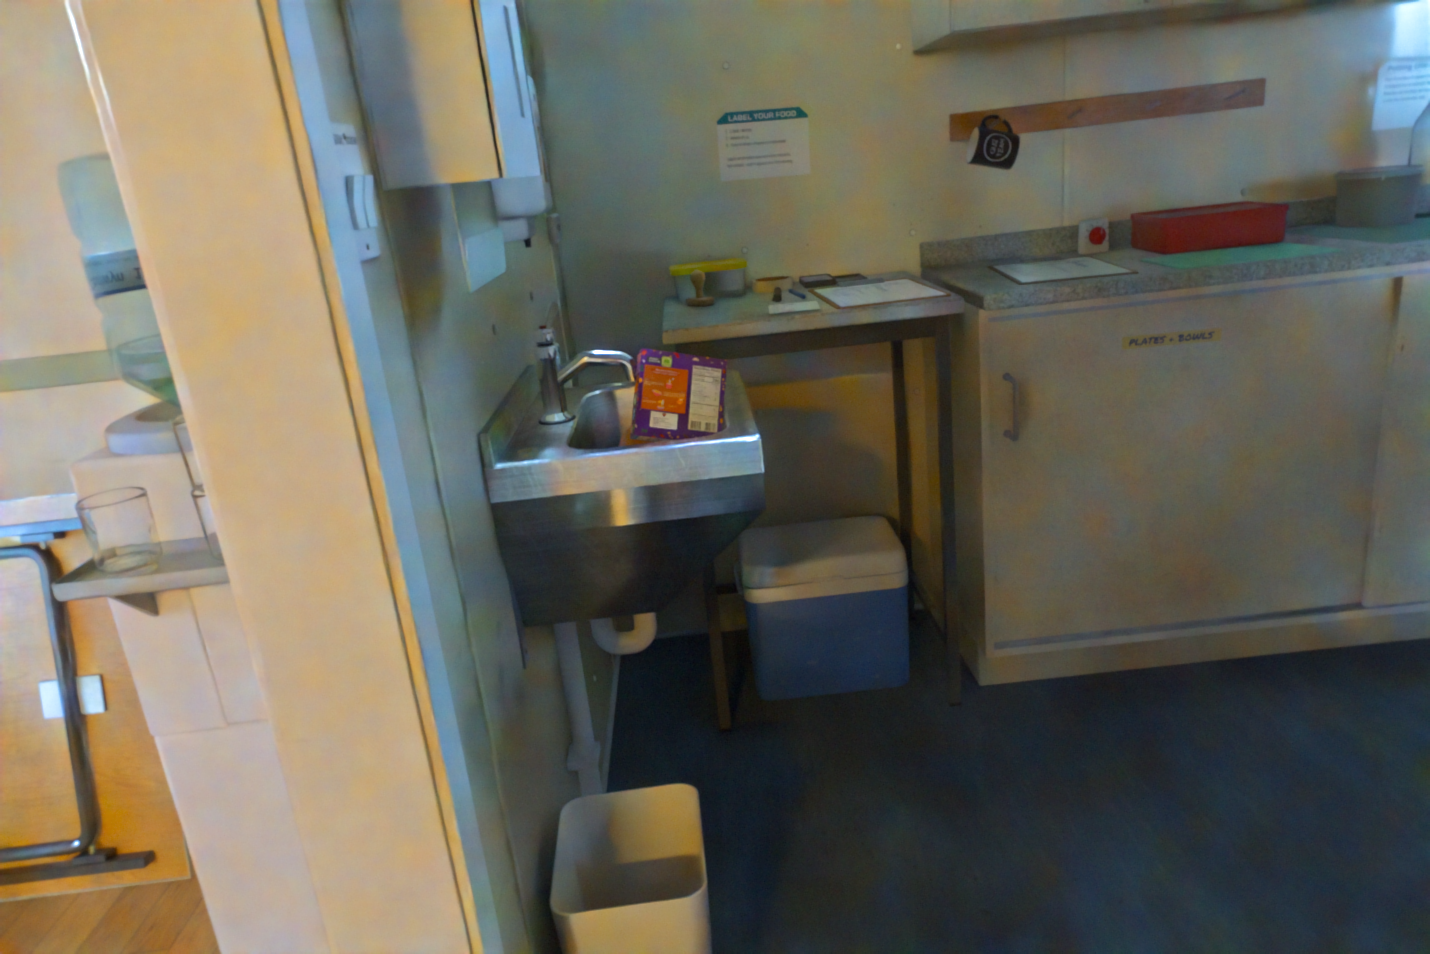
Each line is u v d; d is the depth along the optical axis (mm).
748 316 1928
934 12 2014
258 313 777
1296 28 2249
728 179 2292
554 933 1399
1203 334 1987
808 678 2256
